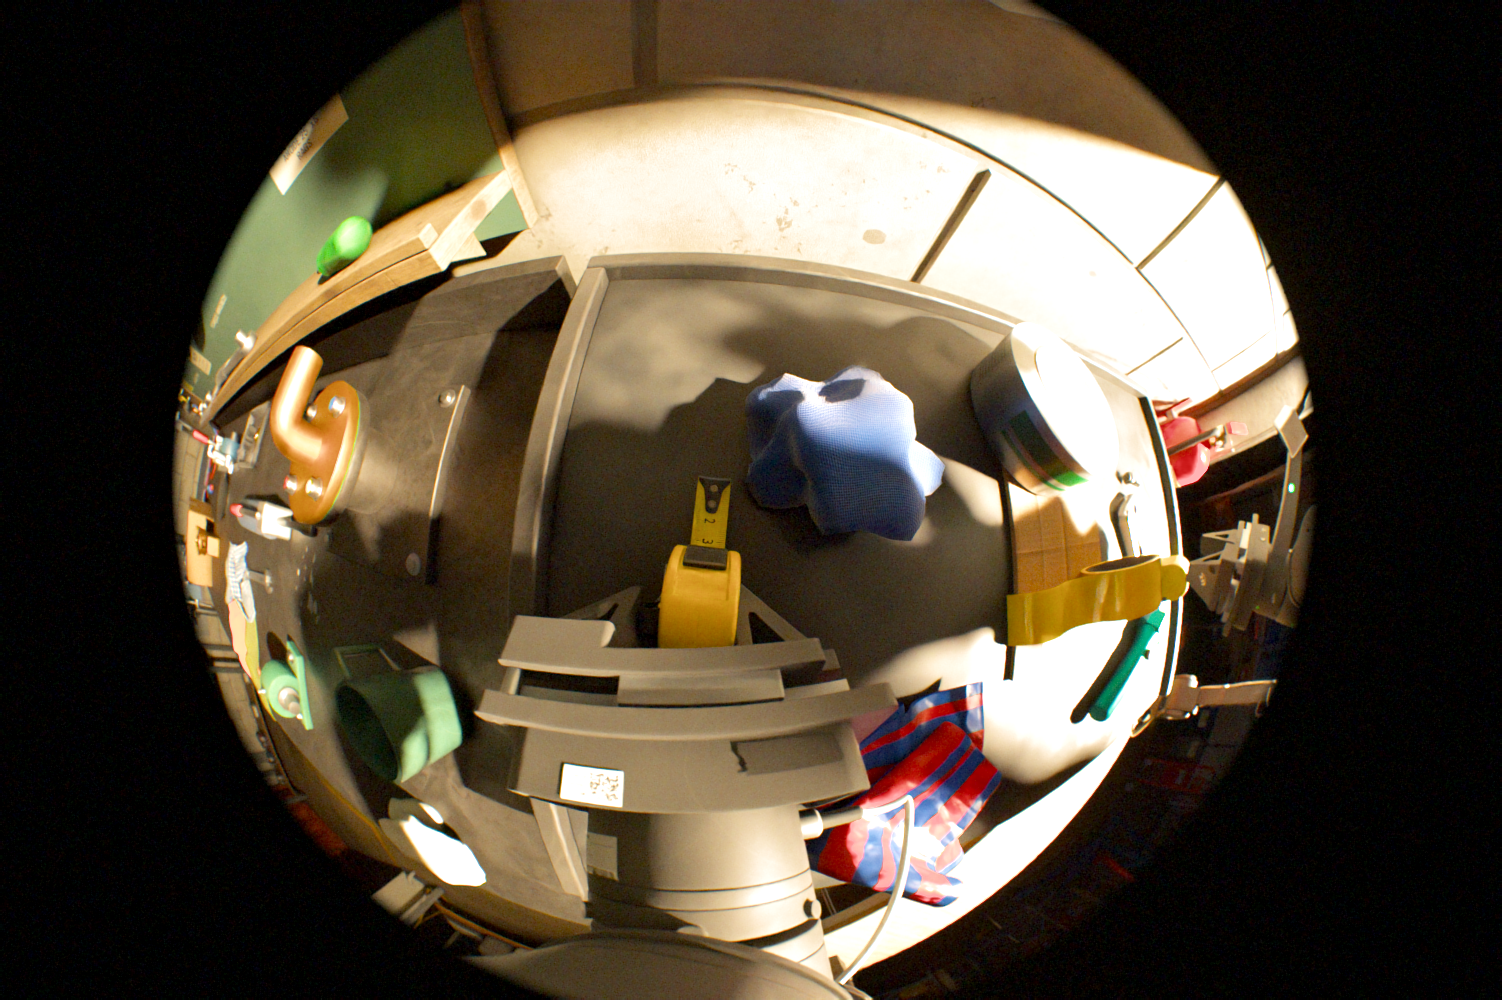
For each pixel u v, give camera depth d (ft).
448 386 0.739
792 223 0.685
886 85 0.281
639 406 0.587
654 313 0.647
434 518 0.656
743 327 0.654
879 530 0.450
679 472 0.561
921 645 0.513
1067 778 0.403
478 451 0.744
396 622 0.581
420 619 0.601
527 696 0.215
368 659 0.518
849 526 0.441
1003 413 0.557
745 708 0.211
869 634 0.513
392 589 0.605
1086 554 0.578
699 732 0.192
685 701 0.220
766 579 0.526
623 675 0.235
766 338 0.651
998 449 0.597
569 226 0.643
